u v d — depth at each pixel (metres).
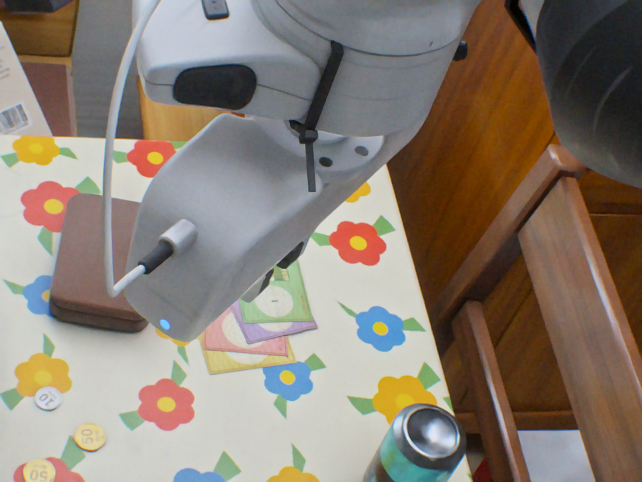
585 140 0.440
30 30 1.654
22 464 0.976
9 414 0.999
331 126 0.518
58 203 1.139
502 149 1.530
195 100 0.509
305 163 0.546
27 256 1.096
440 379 1.120
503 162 1.527
